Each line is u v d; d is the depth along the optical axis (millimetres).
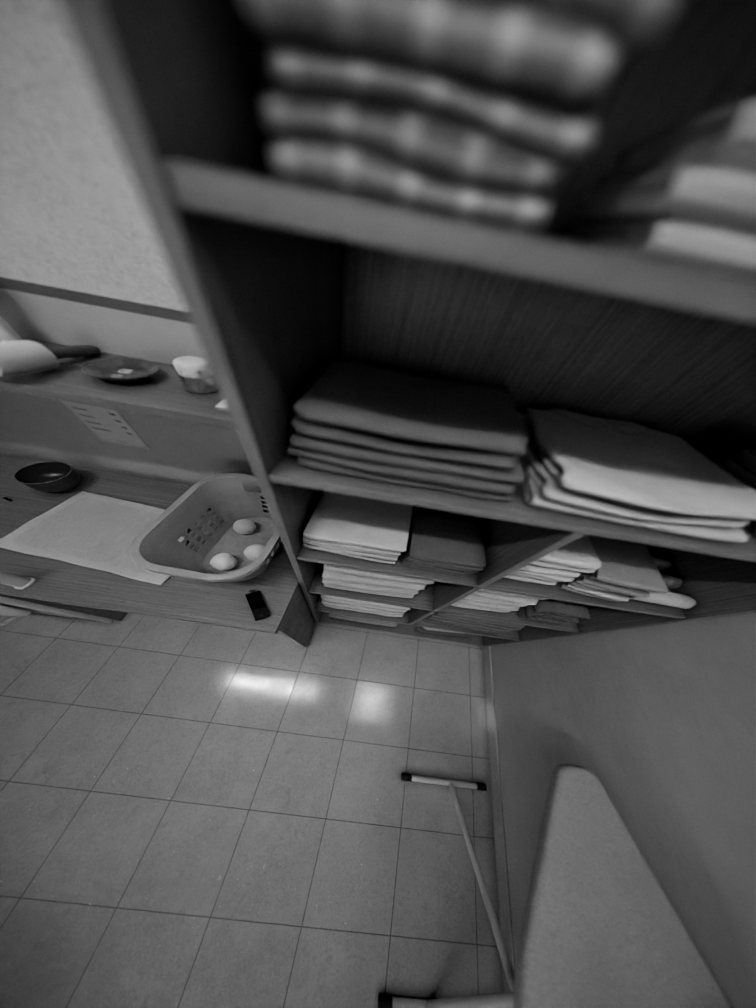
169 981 804
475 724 1331
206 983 809
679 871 569
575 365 480
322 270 337
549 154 136
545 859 516
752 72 246
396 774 1172
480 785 1168
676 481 362
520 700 1168
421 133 134
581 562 526
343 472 358
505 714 1237
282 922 895
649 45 114
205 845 977
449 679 1449
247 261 207
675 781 614
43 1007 755
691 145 148
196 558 770
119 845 951
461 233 140
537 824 922
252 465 330
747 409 510
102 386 498
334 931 897
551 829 543
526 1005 413
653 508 328
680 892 559
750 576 566
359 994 831
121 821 987
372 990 838
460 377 524
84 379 505
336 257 367
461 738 1287
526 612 924
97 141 336
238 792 1074
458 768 1213
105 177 362
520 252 144
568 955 447
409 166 145
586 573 599
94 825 973
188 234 156
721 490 352
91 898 876
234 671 1339
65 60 291
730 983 472
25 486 887
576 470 328
